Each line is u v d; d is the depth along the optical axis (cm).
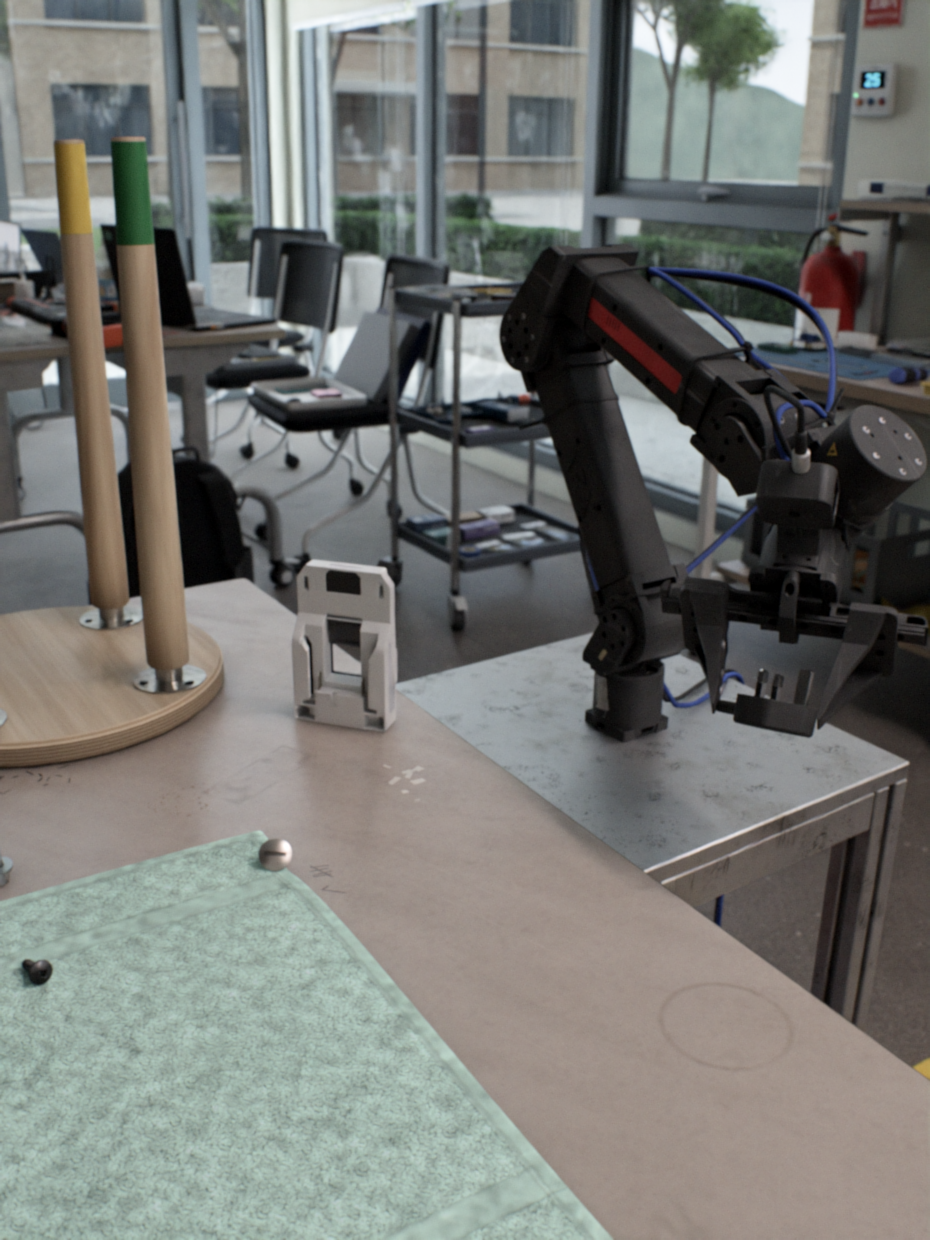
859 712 270.2
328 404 343.6
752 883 206.5
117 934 71.5
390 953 70.9
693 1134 57.7
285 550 376.2
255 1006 65.6
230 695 104.3
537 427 308.1
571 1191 54.4
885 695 278.8
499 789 89.3
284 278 442.5
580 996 67.3
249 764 92.6
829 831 98.9
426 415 321.8
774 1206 53.5
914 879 207.5
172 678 100.7
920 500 302.0
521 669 120.2
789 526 78.8
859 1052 63.0
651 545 102.7
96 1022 64.2
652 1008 66.4
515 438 305.8
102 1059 61.5
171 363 307.3
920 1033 170.5
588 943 71.9
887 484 78.4
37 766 91.9
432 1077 60.7
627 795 96.9
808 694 73.8
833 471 74.6
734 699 114.0
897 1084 60.8
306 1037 63.4
